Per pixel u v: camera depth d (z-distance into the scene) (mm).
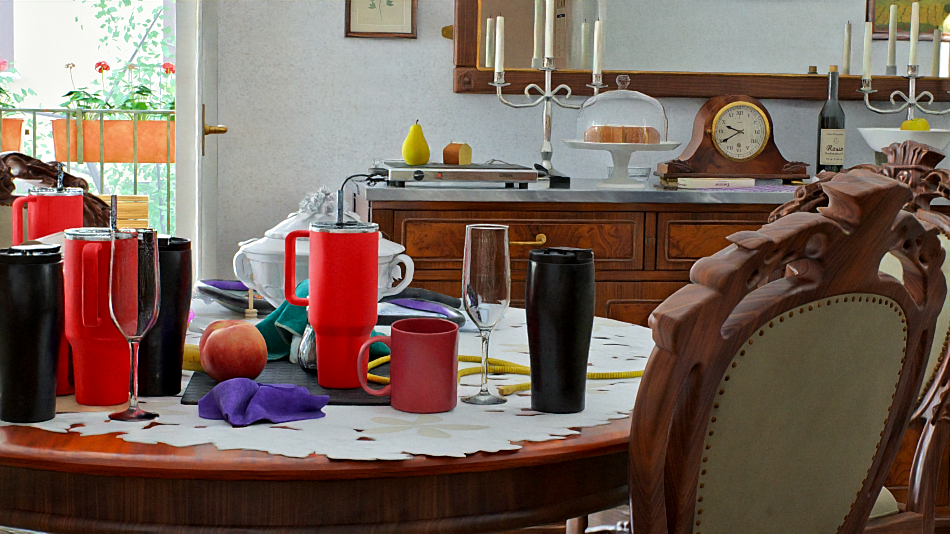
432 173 4254
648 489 1968
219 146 4632
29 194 2869
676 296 1934
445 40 4697
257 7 4610
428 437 1965
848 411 2162
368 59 4670
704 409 1975
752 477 2065
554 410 2116
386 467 1862
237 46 4612
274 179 4663
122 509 1920
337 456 1857
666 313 1921
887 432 2272
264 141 4649
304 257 2561
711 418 1989
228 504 1907
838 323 2078
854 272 2058
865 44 4779
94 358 2098
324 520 1919
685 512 2015
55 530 1940
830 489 2196
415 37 4665
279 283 2587
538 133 4763
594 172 4798
